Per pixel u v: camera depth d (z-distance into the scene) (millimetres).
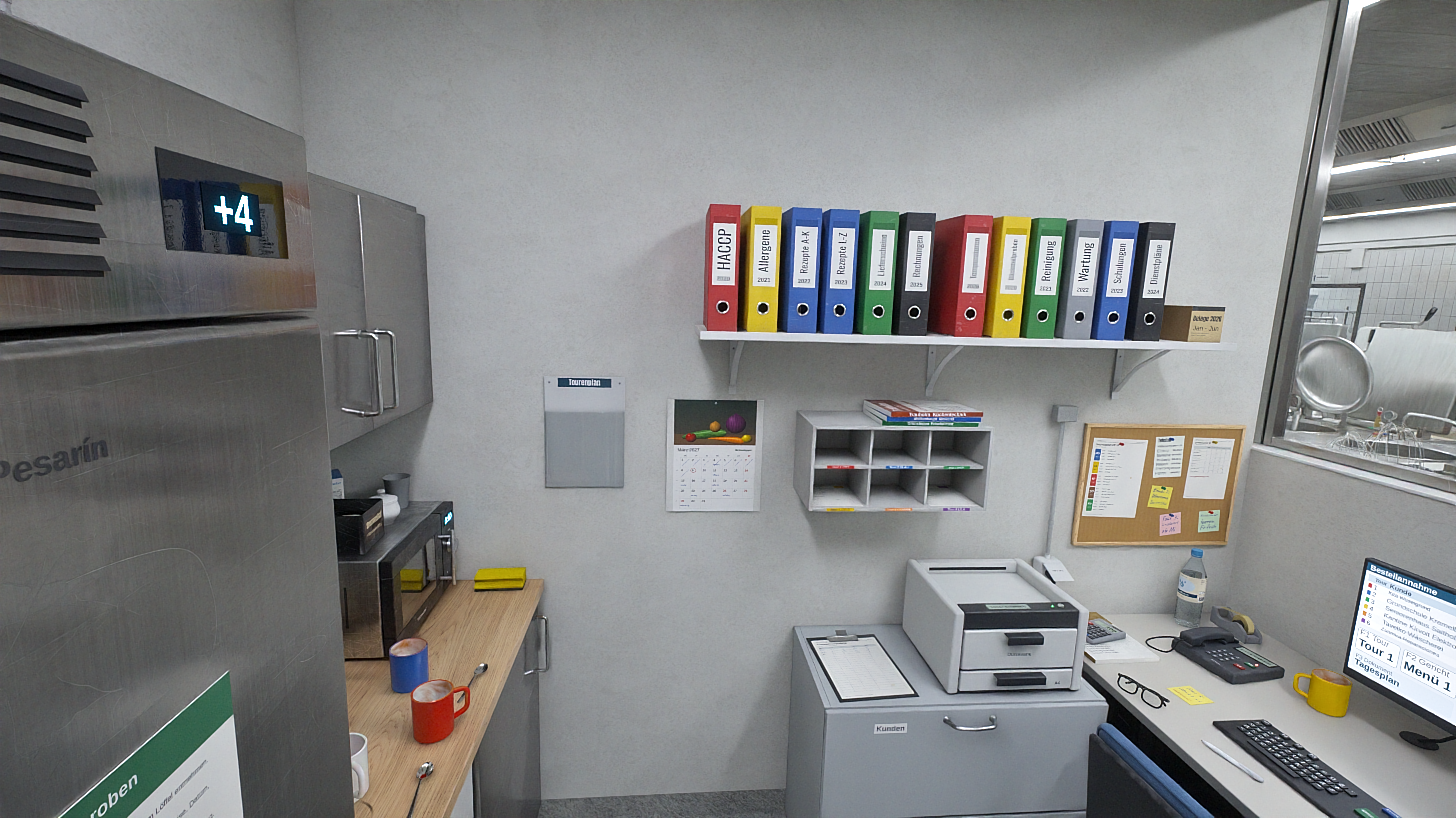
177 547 473
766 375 2021
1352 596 1895
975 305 1735
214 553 511
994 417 2114
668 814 2246
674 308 1960
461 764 1254
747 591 2135
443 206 1852
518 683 1804
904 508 1880
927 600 1952
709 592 2123
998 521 2177
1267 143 2046
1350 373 4949
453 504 1997
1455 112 4654
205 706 502
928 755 1778
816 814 1819
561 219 1888
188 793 486
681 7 1824
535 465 2000
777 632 2170
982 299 1734
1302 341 5690
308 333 640
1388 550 1804
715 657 2164
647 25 1823
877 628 2166
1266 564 2162
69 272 389
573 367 1962
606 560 2072
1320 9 1992
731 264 1657
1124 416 2156
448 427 1957
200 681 499
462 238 1871
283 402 600
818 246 1671
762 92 1881
